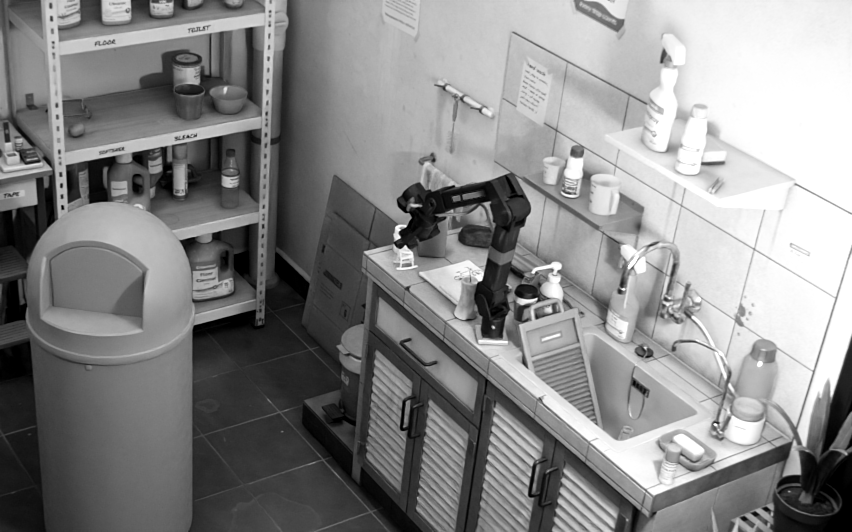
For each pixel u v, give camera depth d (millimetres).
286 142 5131
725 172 3033
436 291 3721
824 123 2917
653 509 3039
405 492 4025
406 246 3820
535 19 3678
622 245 3468
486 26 3876
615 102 3468
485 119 3988
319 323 5003
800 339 3114
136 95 4718
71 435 3699
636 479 3055
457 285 3726
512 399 3405
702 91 3206
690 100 3247
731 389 3325
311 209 5084
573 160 3483
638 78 3384
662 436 3163
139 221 3554
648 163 3073
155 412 3693
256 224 5211
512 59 3796
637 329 3602
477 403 3560
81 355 3531
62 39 4113
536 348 3489
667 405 3389
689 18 3186
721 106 3165
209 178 5030
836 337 3030
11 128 4497
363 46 4484
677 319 3307
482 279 3451
